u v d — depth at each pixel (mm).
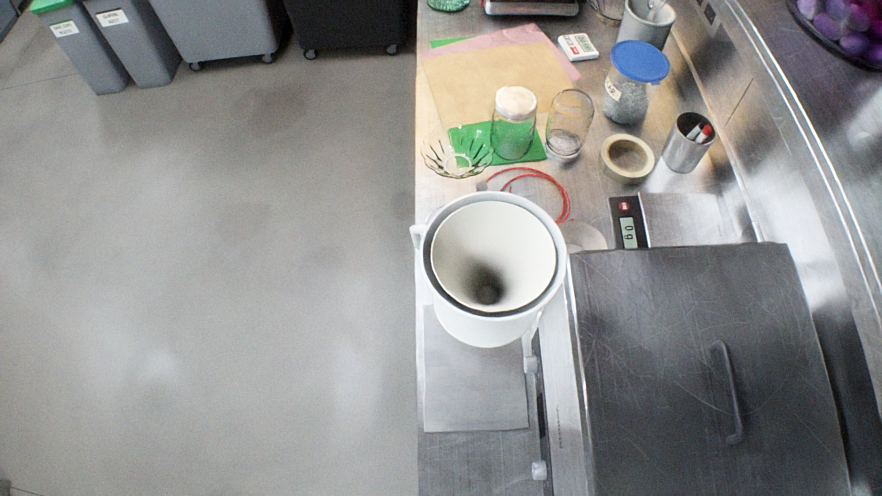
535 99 840
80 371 1588
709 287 526
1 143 2207
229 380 1602
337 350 1666
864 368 524
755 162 801
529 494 647
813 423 439
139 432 1488
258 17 2095
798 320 501
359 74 2345
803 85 362
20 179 2067
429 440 689
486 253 457
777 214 742
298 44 2477
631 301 520
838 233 312
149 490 1387
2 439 1416
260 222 1926
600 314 514
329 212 1948
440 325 772
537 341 689
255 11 2062
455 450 681
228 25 2115
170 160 2097
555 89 1039
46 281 1778
